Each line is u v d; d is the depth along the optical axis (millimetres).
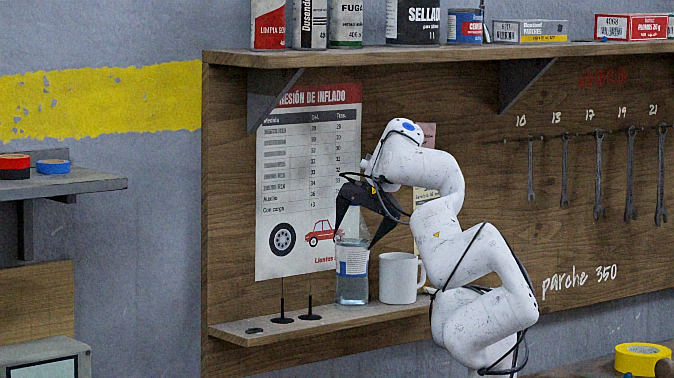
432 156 2743
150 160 2720
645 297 3760
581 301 3559
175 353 2814
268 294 2917
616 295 3645
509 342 2631
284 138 2892
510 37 3149
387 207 2877
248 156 2840
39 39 2539
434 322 2740
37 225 2583
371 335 3115
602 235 3579
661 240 3737
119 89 2657
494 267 2539
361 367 3139
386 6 2963
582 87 3459
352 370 3122
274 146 2878
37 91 2549
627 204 3566
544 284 3460
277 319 2870
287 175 2909
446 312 2732
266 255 2900
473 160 3250
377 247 3094
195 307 2831
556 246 3472
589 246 3552
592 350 3646
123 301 2721
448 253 2542
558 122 3420
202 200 2802
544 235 3439
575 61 3432
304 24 2766
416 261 3032
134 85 2676
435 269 2547
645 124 3633
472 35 3038
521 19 3220
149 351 2773
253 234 2872
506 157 3319
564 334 3567
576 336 3598
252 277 2885
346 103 2985
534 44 3152
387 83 3053
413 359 3239
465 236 2548
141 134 2700
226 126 2796
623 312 3708
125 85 2664
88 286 2667
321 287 3006
